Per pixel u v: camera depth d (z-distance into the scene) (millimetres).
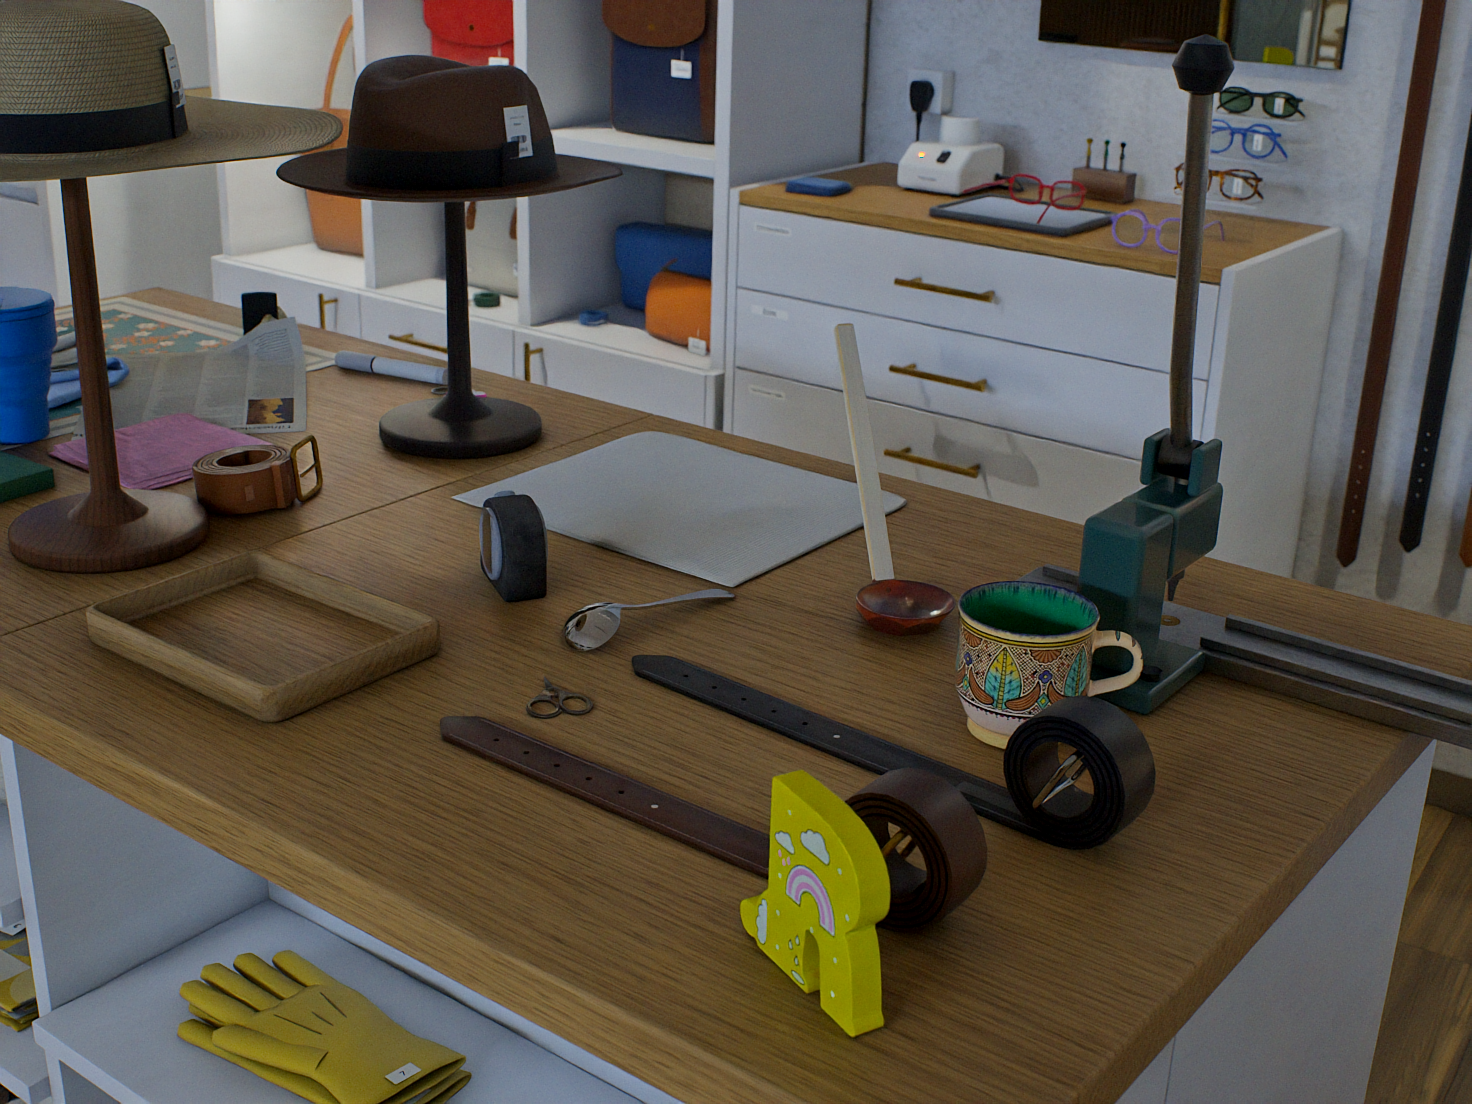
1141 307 2515
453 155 1462
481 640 1214
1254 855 974
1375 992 1337
